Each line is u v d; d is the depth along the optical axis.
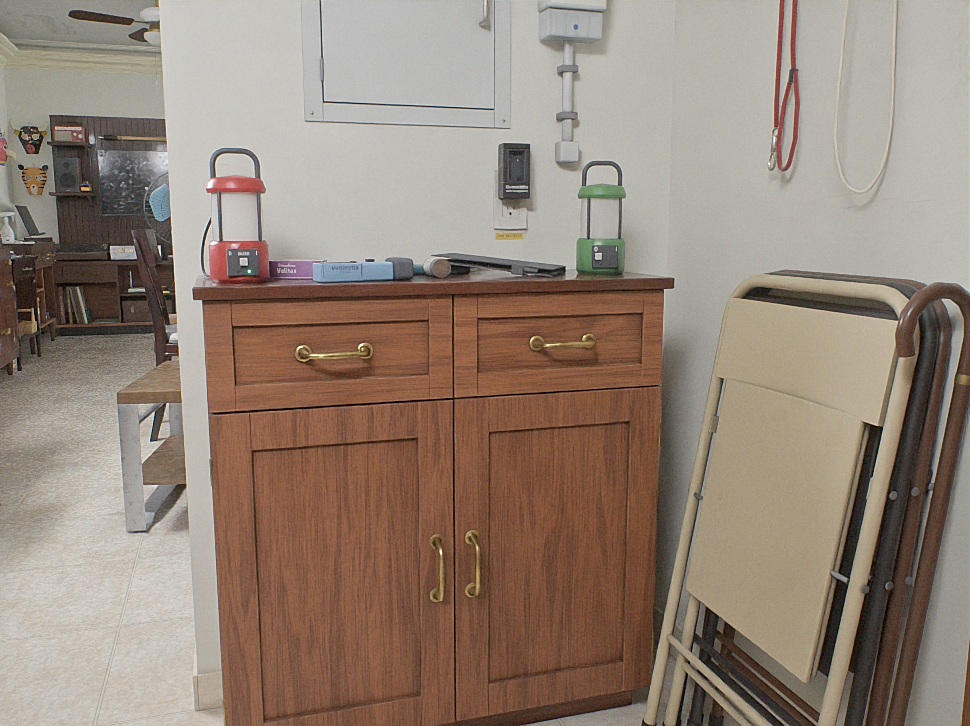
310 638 1.387
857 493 1.168
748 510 1.338
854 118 1.259
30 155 7.165
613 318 1.467
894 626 1.139
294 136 1.542
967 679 1.090
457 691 1.475
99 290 7.475
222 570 1.319
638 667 1.583
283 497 1.338
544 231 1.716
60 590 2.178
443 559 1.388
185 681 1.746
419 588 1.428
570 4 1.598
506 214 1.679
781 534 1.258
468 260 1.533
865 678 1.132
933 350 1.081
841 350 1.193
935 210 1.124
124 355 6.066
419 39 1.577
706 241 1.660
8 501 2.875
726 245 1.594
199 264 1.525
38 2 5.806
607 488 1.514
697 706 1.531
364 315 1.326
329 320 1.311
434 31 1.583
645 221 1.782
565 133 1.673
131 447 2.536
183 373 1.545
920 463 1.113
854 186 1.266
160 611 2.061
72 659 1.833
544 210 1.710
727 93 1.568
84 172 7.282
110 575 2.271
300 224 1.568
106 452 3.493
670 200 1.785
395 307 1.339
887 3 1.187
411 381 1.365
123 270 7.510
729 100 1.563
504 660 1.503
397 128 1.596
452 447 1.404
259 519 1.332
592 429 1.487
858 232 1.262
